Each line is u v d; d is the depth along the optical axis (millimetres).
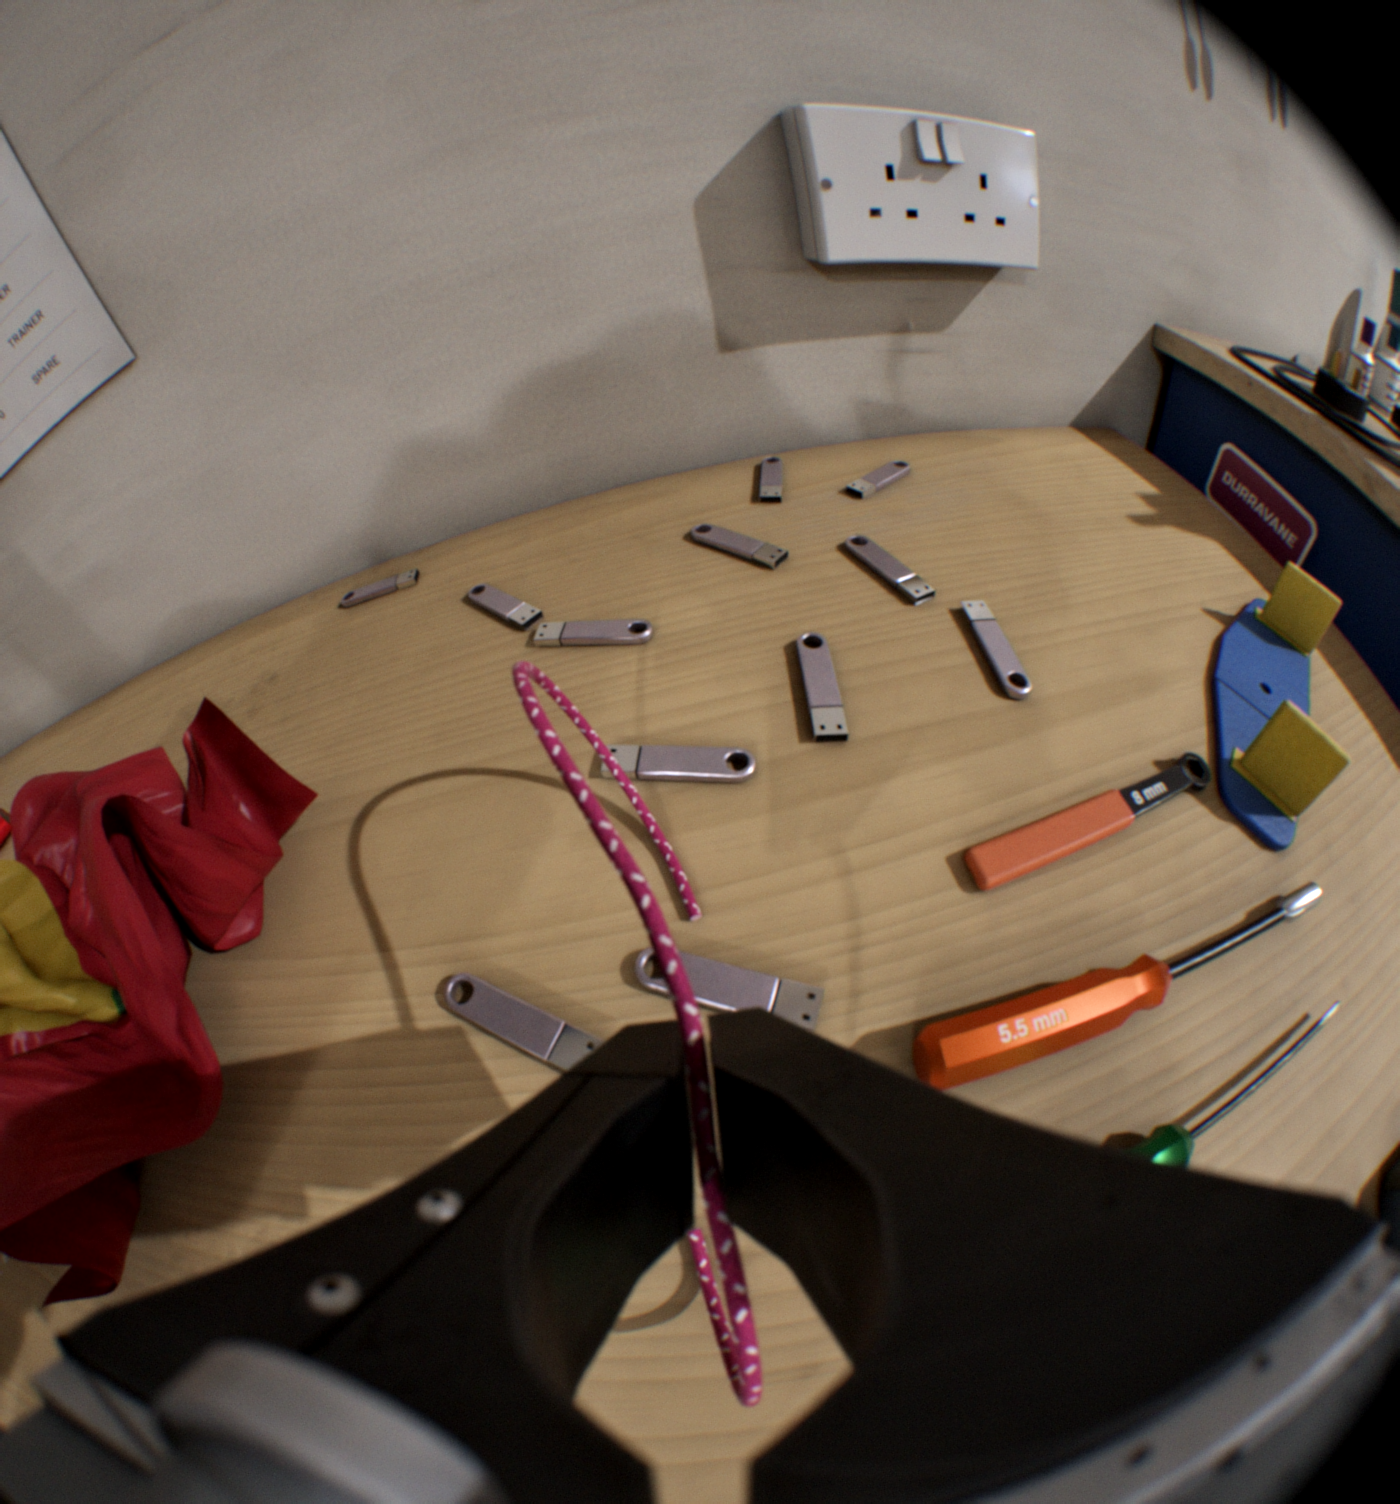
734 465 302
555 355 254
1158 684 145
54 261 151
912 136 120
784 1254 53
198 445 268
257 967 200
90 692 407
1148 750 136
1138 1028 99
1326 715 99
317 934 200
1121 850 125
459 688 253
